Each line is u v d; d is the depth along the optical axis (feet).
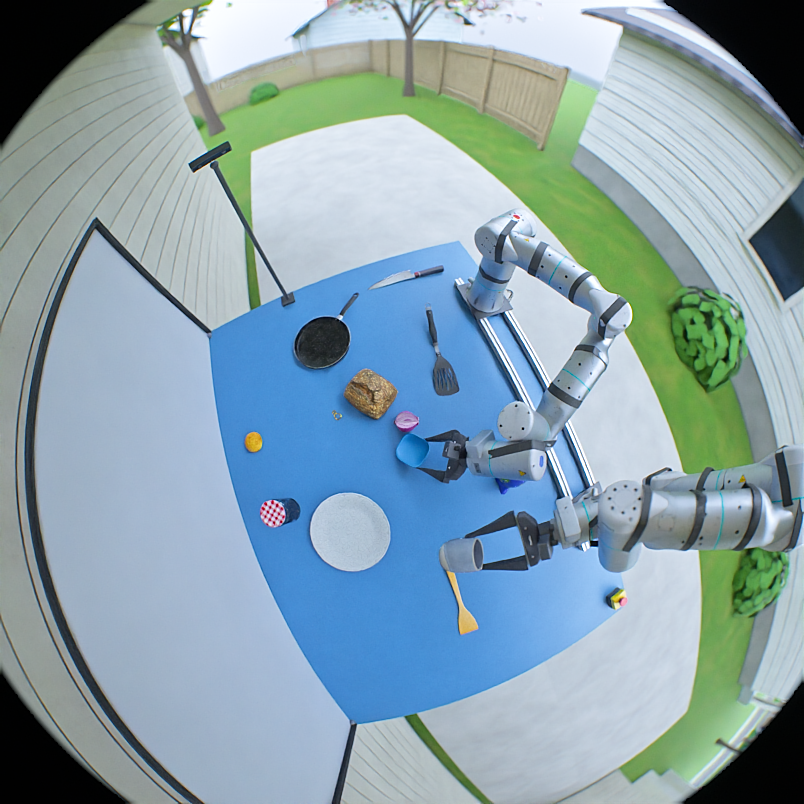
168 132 2.286
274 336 3.481
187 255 3.577
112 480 1.218
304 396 3.259
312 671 2.311
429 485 2.999
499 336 3.476
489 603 2.626
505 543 2.817
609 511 1.176
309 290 3.673
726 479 0.949
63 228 0.775
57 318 0.823
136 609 0.904
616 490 1.244
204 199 4.429
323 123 10.711
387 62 13.838
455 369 3.349
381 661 2.420
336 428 3.161
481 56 7.153
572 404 2.134
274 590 2.643
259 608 2.252
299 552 2.784
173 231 3.077
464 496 2.965
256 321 3.552
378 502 2.950
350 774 1.368
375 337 3.460
